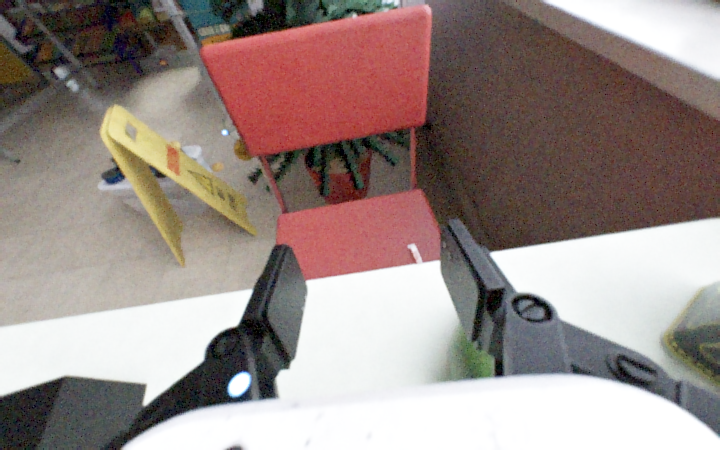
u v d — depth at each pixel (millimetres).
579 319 183
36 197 1621
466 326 90
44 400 136
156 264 1187
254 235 1205
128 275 1167
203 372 67
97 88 2652
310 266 540
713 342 142
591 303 189
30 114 2462
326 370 182
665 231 216
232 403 59
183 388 70
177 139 1853
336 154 1147
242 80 410
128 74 2831
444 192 1248
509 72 712
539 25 583
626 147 439
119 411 165
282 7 568
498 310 74
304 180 1421
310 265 541
